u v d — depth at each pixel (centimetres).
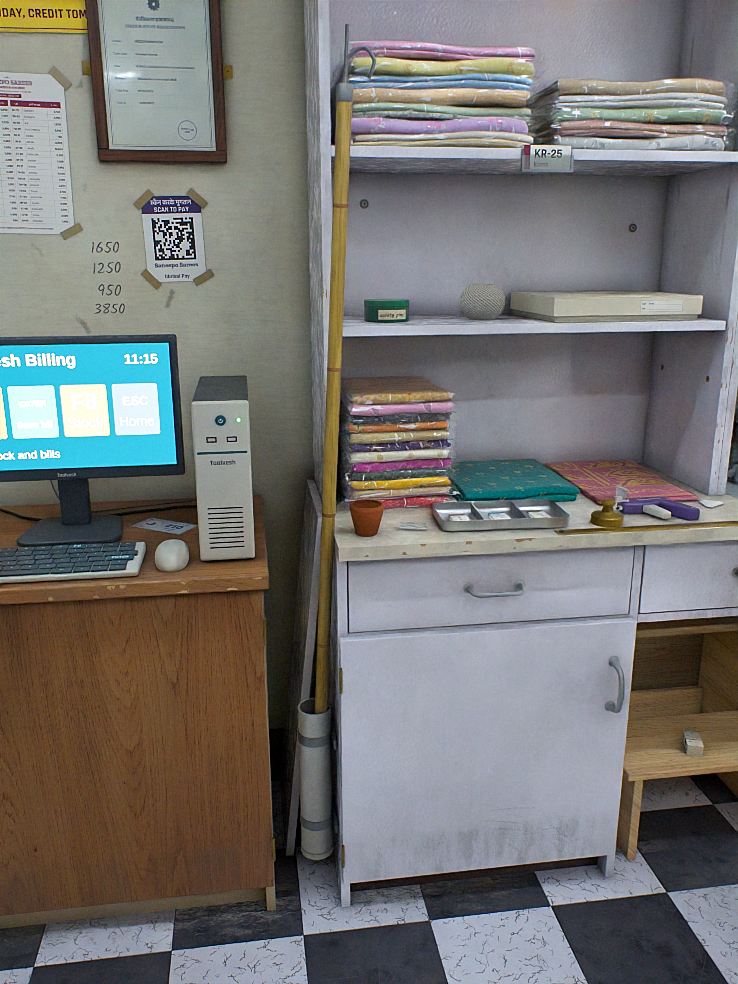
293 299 178.3
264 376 181.8
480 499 165.1
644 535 149.8
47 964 152.9
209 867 158.4
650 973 150.5
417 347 184.2
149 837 154.7
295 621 192.1
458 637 151.0
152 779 151.5
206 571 142.4
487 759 159.1
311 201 164.6
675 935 158.9
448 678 153.0
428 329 154.4
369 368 183.9
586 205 181.2
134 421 155.8
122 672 145.0
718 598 159.0
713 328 162.5
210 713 149.7
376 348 182.9
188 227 171.1
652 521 155.5
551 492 166.6
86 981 149.2
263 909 165.6
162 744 149.9
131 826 153.5
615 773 164.3
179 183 168.8
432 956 154.3
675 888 170.7
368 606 148.7
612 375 192.7
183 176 168.5
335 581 149.8
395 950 155.7
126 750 149.2
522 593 148.6
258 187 171.2
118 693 146.0
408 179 174.3
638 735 185.1
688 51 172.2
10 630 140.0
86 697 145.3
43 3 156.6
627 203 182.4
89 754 148.4
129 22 159.1
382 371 184.5
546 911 164.8
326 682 156.6
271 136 168.9
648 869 176.0
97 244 169.6
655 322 160.5
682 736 184.7
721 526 152.3
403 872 163.3
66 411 153.5
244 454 141.2
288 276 176.8
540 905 166.4
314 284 165.9
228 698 149.4
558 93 149.5
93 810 151.5
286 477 188.7
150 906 164.7
